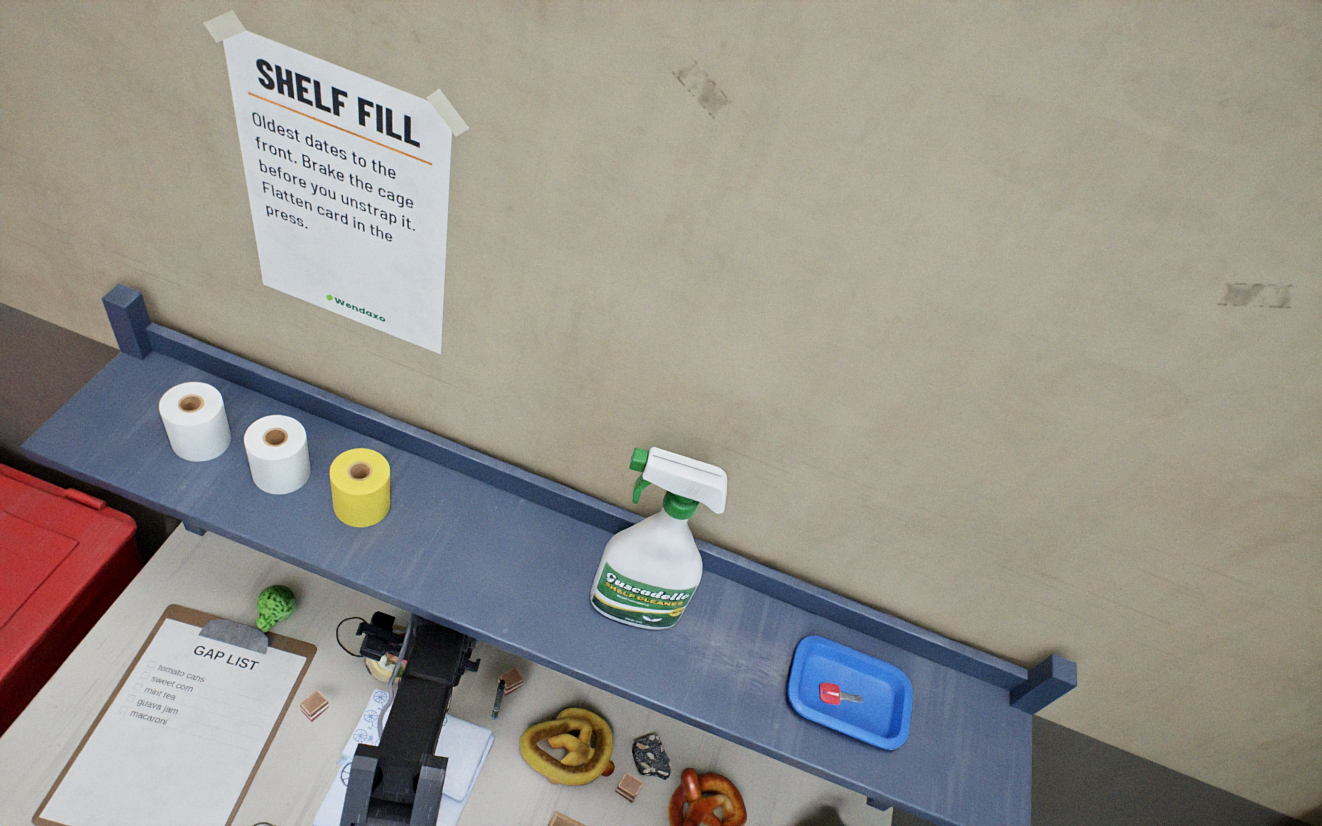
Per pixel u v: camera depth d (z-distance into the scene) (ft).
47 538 4.340
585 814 4.043
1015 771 3.169
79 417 3.212
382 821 2.655
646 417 3.010
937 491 2.841
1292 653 2.884
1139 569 2.818
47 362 3.976
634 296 2.632
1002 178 2.033
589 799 4.088
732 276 2.469
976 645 3.385
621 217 2.438
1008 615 3.192
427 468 3.410
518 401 3.157
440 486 3.373
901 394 2.593
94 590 4.425
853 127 2.053
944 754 3.149
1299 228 1.914
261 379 3.377
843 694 3.184
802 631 3.332
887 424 2.696
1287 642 2.854
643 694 3.037
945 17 1.824
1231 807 3.665
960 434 2.636
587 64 2.141
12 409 4.422
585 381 2.972
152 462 3.166
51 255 3.377
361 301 3.020
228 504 3.131
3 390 4.303
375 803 2.700
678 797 4.112
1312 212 1.882
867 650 3.344
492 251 2.675
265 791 3.809
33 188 3.119
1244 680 3.055
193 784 3.749
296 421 3.153
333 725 4.039
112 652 4.021
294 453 3.070
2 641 4.018
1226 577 2.728
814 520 3.136
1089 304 2.197
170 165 2.828
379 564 3.117
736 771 4.325
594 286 2.652
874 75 1.953
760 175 2.216
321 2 2.239
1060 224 2.071
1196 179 1.905
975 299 2.286
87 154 2.908
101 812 3.611
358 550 3.132
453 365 3.122
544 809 4.017
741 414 2.858
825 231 2.275
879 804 4.314
